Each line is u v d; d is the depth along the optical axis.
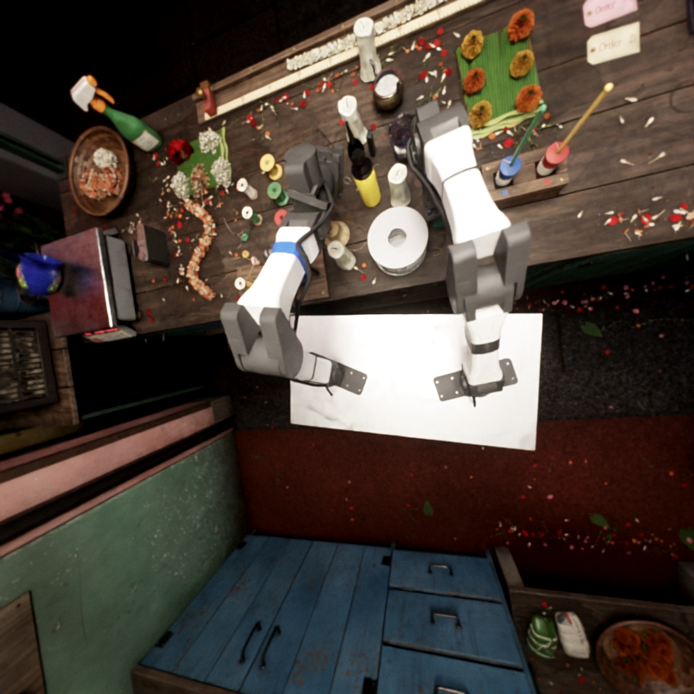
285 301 0.398
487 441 0.685
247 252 0.852
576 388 1.245
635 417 1.193
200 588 1.402
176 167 0.917
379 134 0.730
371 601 1.175
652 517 1.198
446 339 0.697
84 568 0.961
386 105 0.677
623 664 1.009
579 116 0.609
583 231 0.619
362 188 0.648
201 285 0.901
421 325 0.712
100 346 1.854
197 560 1.404
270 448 1.717
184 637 1.125
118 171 0.943
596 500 1.252
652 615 0.998
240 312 0.364
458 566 1.291
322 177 0.473
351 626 1.083
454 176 0.354
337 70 0.751
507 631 0.995
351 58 0.728
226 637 1.103
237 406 1.764
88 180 0.970
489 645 0.960
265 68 0.787
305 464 1.656
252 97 0.811
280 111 0.803
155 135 0.900
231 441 1.744
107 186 0.930
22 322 1.041
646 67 0.572
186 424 1.435
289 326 0.381
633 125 0.584
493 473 1.366
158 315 0.978
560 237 0.632
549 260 0.640
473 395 0.564
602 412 1.223
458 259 0.326
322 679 0.925
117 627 1.035
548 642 1.044
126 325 0.997
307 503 1.668
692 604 1.126
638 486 1.205
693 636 0.965
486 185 0.612
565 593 1.085
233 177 0.862
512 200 0.620
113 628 1.023
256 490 1.765
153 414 1.445
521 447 0.664
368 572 1.322
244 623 1.151
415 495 1.481
